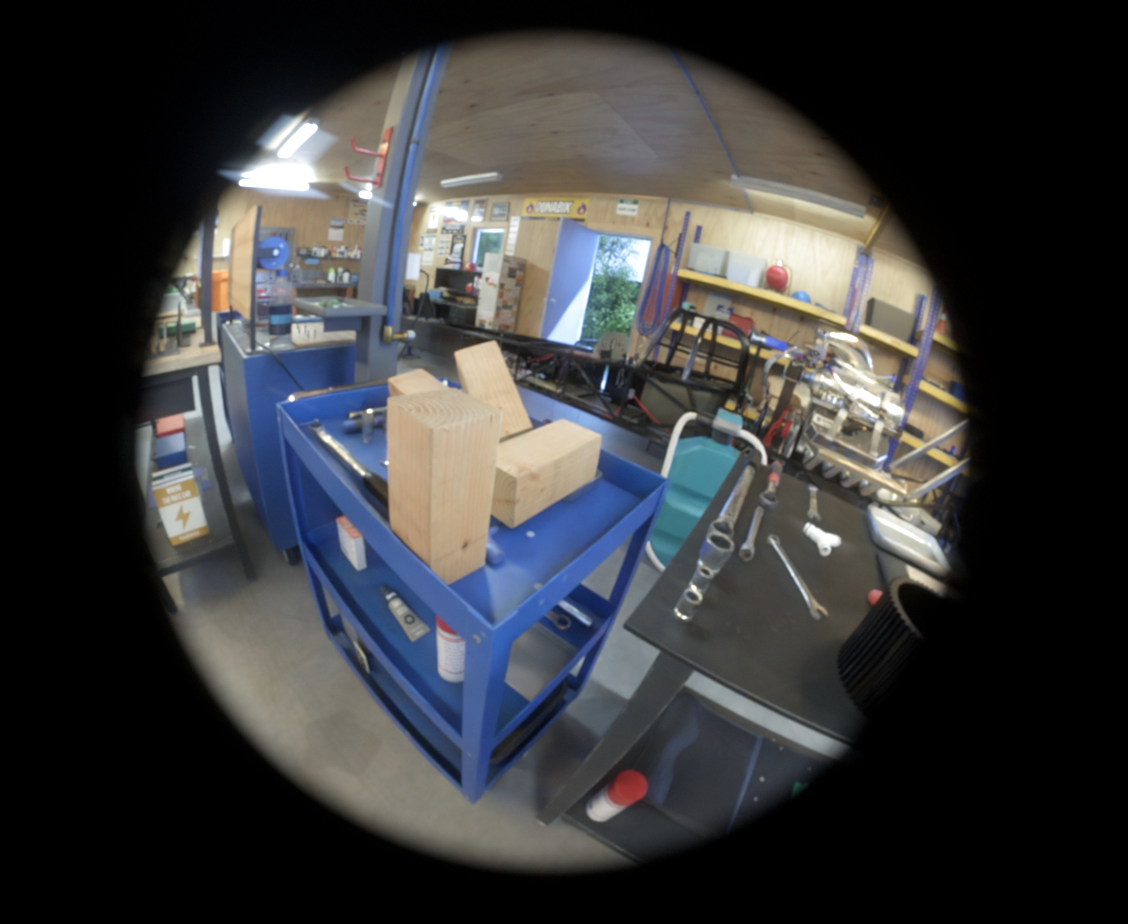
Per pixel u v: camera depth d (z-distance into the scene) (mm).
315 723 750
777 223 3082
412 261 911
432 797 669
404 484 360
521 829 633
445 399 374
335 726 767
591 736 927
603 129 2289
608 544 491
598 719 986
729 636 283
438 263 6347
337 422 732
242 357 833
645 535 676
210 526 1015
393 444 358
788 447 2033
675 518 1656
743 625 297
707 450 1498
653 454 3114
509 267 4975
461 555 406
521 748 764
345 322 879
